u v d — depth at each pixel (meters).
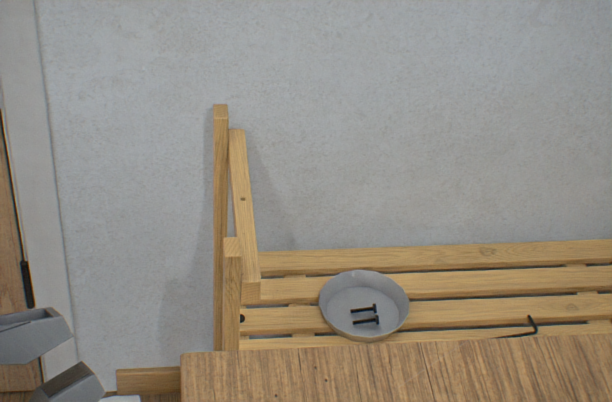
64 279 1.532
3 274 1.535
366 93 1.391
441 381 0.815
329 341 1.390
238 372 0.810
